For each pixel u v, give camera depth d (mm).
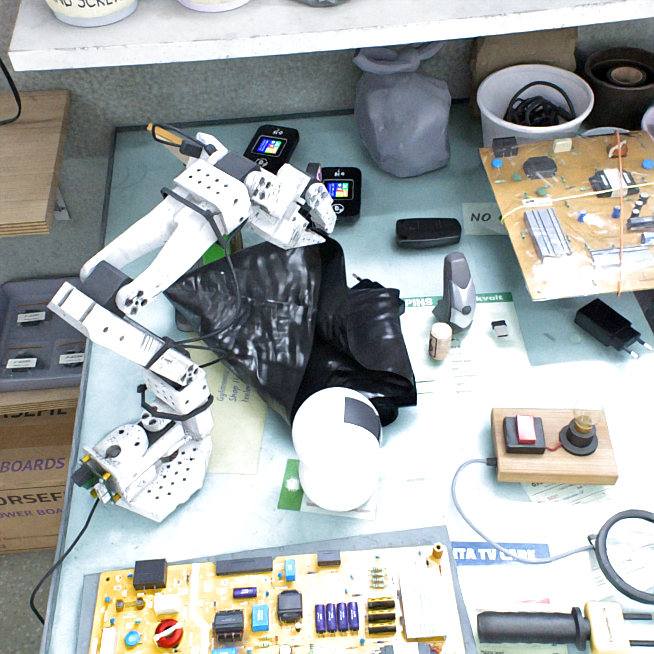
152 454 728
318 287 795
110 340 595
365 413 686
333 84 1133
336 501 725
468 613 693
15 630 1506
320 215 757
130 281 598
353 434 671
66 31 813
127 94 1116
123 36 806
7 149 1018
